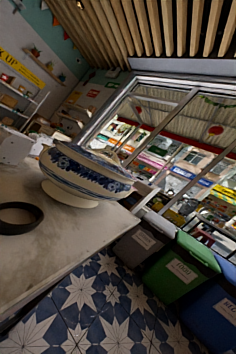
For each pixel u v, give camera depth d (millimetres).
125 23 1474
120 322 663
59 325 542
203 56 1344
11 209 182
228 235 1446
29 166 362
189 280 858
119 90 2097
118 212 375
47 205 233
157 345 651
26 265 125
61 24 1906
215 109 1964
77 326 568
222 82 1470
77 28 1834
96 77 2468
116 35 1622
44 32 1913
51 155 232
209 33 1144
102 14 1498
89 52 2231
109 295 764
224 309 760
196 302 838
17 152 302
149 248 1006
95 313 646
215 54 1309
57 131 1981
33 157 443
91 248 189
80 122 2135
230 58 1236
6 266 116
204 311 797
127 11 1308
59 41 2079
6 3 1563
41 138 462
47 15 1823
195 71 1525
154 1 1156
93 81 2477
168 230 1011
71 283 720
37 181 301
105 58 2115
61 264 144
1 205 161
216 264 854
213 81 1516
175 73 1684
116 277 905
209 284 866
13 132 281
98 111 2111
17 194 220
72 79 2564
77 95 2584
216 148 2858
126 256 1073
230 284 769
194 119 2522
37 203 224
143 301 838
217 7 979
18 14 1668
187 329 810
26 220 177
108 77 2298
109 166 237
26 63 2012
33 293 108
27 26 1778
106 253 1076
